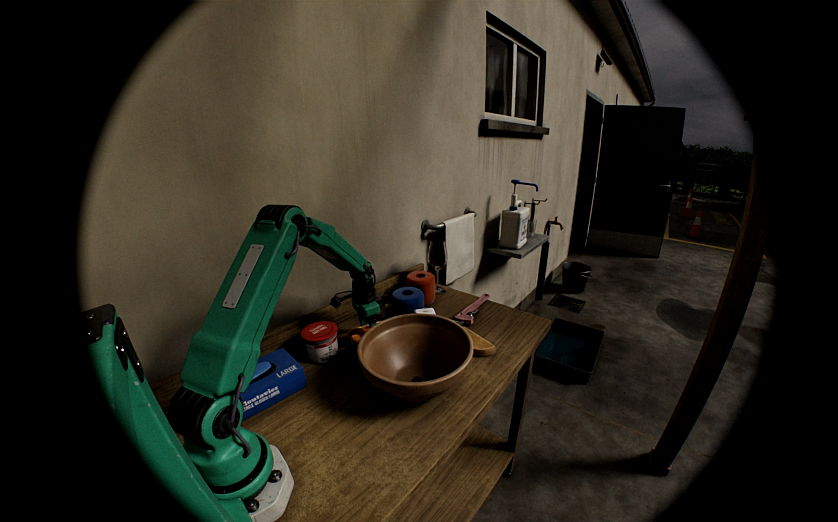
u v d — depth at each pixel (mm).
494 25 1549
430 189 1364
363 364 673
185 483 191
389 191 1172
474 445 1322
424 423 669
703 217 6508
